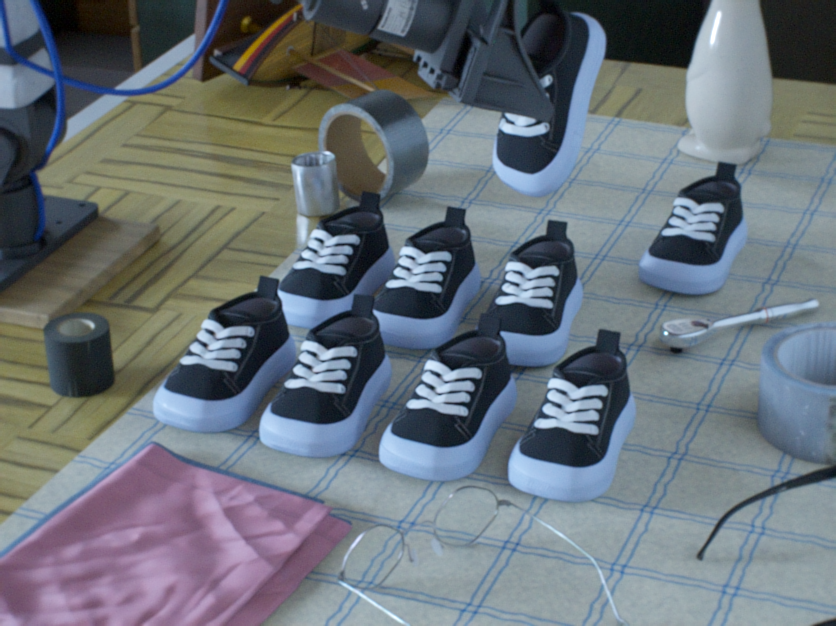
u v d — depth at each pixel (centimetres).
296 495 138.1
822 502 136.8
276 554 131.1
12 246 169.5
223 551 131.4
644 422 147.0
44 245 171.9
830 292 165.2
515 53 153.9
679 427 146.2
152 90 160.7
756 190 184.1
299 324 159.5
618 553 131.9
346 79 204.9
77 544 132.5
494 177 188.2
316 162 183.0
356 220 170.1
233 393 146.8
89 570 129.8
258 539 132.6
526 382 152.8
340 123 184.1
